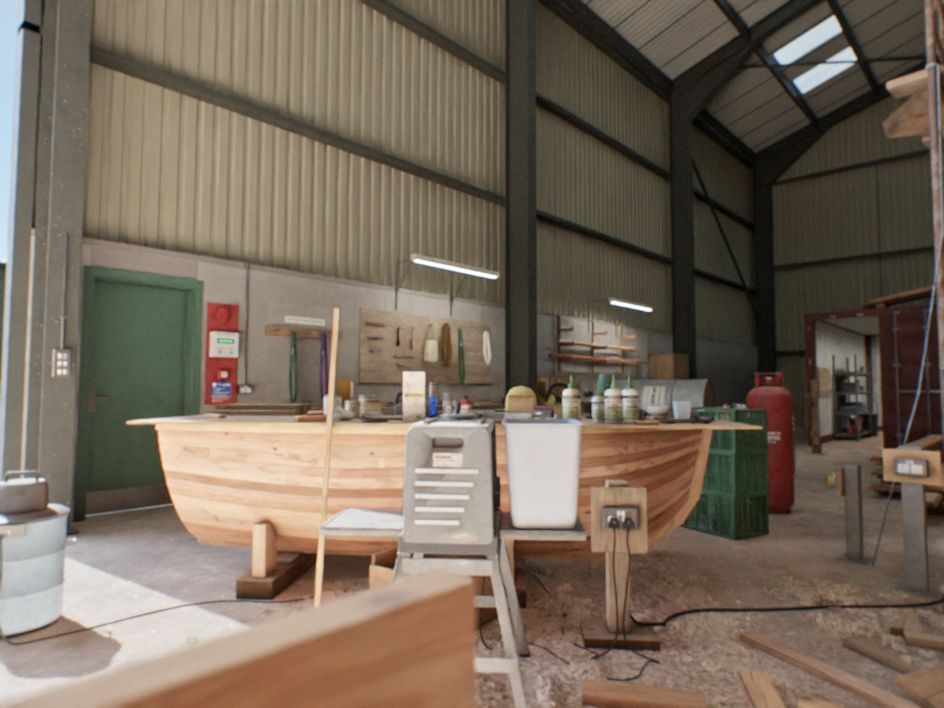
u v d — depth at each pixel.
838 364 13.769
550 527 2.117
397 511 2.424
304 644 0.456
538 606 3.092
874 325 13.736
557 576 3.566
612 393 3.034
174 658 0.423
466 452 2.048
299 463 3.106
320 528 2.177
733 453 4.494
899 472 3.352
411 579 0.599
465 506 2.038
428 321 8.070
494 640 2.673
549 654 2.539
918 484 3.338
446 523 2.036
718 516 4.588
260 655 0.430
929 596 3.251
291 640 0.454
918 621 2.812
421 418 3.120
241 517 3.371
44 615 2.788
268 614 2.978
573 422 2.356
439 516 2.043
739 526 4.862
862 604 3.141
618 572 2.669
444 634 0.564
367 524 2.192
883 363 10.996
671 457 3.378
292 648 0.449
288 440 3.094
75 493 5.020
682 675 2.355
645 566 3.783
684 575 3.623
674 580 3.509
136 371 5.568
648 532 3.469
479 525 2.031
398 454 3.033
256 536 3.261
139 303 5.609
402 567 2.074
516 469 2.122
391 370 7.567
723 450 4.569
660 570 3.712
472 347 8.696
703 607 3.093
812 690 2.244
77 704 0.361
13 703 0.362
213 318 5.929
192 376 5.770
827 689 2.252
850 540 3.943
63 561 2.919
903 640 2.691
